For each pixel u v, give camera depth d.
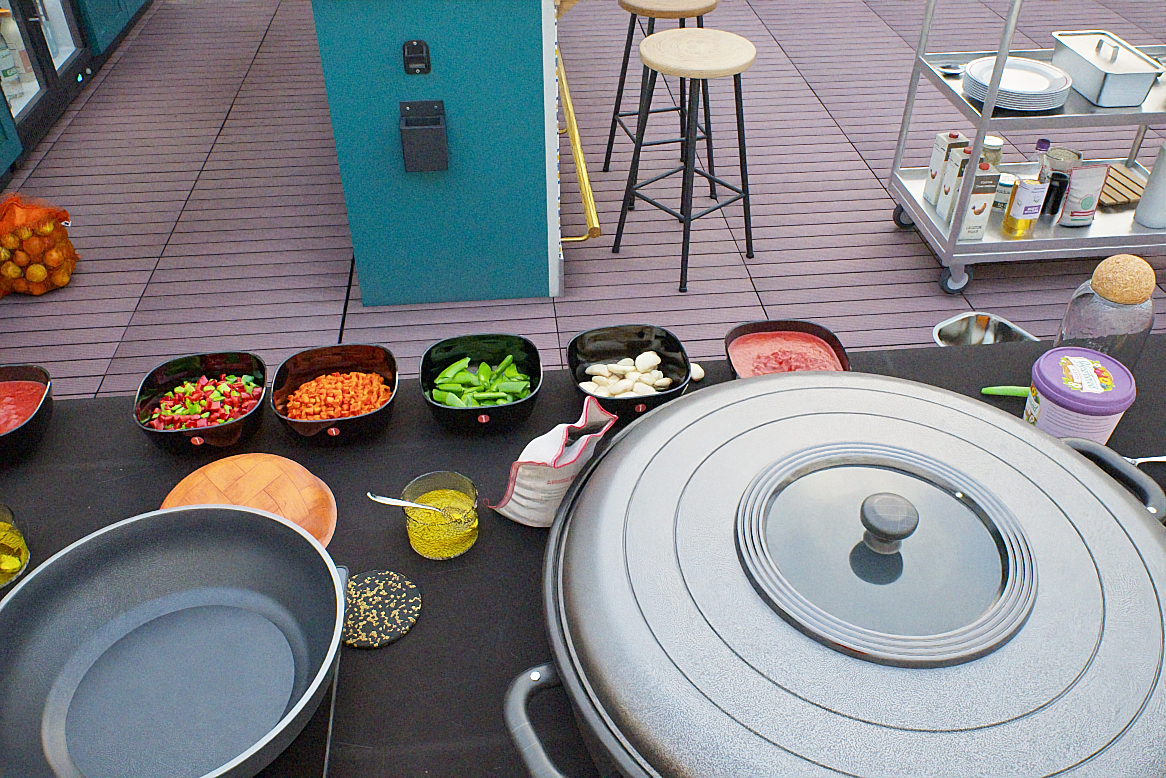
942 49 4.462
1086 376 1.149
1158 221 2.811
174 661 0.888
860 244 3.079
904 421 0.995
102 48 4.126
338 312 2.779
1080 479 0.933
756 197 3.327
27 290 2.805
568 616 0.838
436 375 1.279
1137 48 2.898
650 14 2.905
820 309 2.791
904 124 2.962
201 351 2.632
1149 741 0.717
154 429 1.135
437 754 0.888
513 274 2.783
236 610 0.933
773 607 0.801
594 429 1.064
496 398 1.239
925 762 0.701
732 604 0.809
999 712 0.731
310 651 0.885
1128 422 1.254
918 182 3.054
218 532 0.940
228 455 1.204
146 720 0.840
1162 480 1.170
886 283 2.901
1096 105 2.610
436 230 2.671
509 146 2.541
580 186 2.958
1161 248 2.785
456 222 2.662
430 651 0.977
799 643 0.777
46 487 1.160
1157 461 1.185
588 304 2.811
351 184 2.563
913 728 0.721
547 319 2.751
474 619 1.008
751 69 4.265
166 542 0.935
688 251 2.804
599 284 2.895
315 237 3.119
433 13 2.313
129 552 0.923
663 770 0.728
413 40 2.344
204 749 0.819
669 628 0.794
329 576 0.873
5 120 3.269
